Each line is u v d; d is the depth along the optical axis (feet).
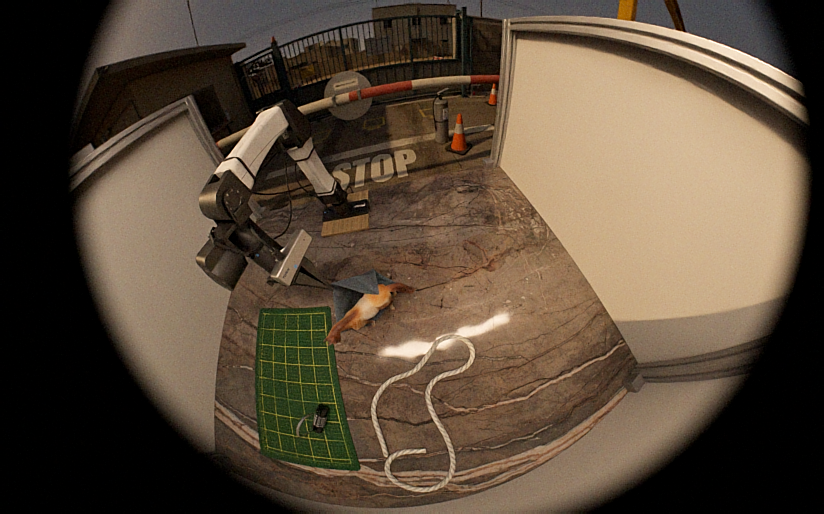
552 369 0.680
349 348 0.894
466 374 0.777
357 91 3.722
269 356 0.609
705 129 0.269
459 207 2.124
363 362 0.819
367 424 0.404
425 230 1.886
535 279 1.349
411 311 1.212
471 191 2.323
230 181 0.477
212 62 4.706
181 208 0.615
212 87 5.233
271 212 1.997
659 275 0.522
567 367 0.653
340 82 3.653
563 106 1.313
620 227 0.905
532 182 2.004
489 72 15.163
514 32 1.508
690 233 0.363
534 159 1.894
